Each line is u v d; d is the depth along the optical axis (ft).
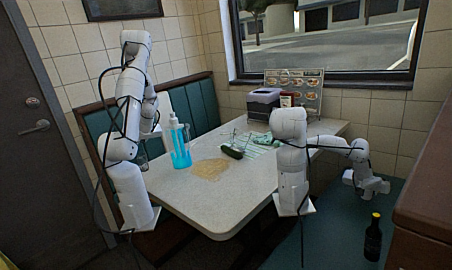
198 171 3.787
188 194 3.264
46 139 4.681
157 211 2.974
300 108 2.302
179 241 5.396
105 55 5.127
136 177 2.596
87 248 5.608
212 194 3.183
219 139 4.827
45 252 5.015
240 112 6.873
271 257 3.305
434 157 1.490
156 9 5.717
